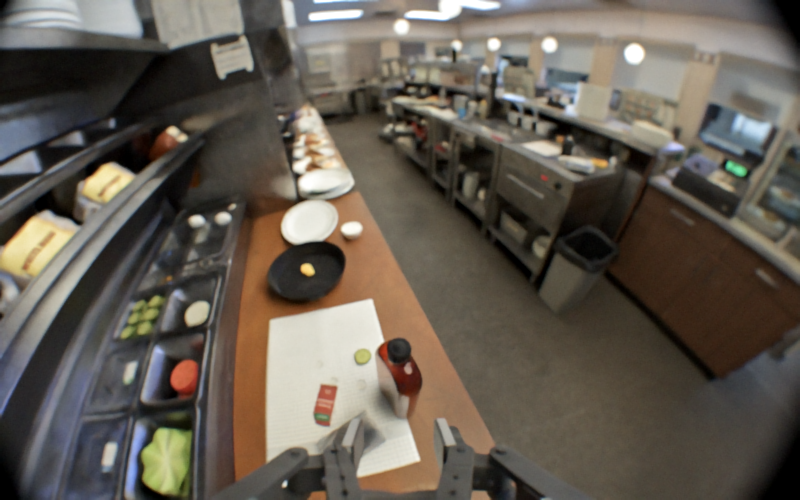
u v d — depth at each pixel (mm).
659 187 1104
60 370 261
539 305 1577
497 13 4597
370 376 475
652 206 1193
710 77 1759
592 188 1241
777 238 542
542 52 4355
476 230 2277
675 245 1084
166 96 603
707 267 900
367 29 5941
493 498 81
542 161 1343
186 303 586
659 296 1225
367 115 6728
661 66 2338
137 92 551
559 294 1435
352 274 706
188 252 679
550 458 859
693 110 2153
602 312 1458
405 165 3558
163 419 317
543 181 1354
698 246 942
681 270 1061
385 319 585
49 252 186
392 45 6426
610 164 1296
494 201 1880
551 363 1245
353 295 646
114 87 477
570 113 1682
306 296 599
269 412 411
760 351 591
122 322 465
